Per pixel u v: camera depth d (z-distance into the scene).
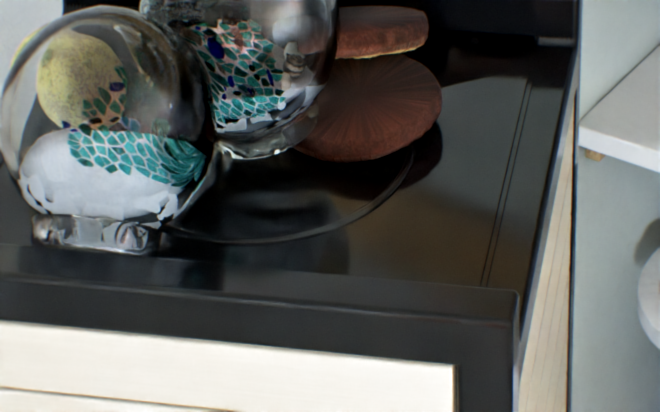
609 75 1.589
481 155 1.203
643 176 1.709
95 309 1.066
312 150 1.205
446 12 1.323
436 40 1.356
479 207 1.157
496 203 1.159
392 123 1.197
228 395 1.080
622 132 1.542
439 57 1.305
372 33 1.236
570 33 1.311
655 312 1.636
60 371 1.097
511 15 1.314
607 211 1.664
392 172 1.200
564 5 1.301
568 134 1.308
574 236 1.415
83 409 1.109
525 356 1.110
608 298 1.720
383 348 1.037
